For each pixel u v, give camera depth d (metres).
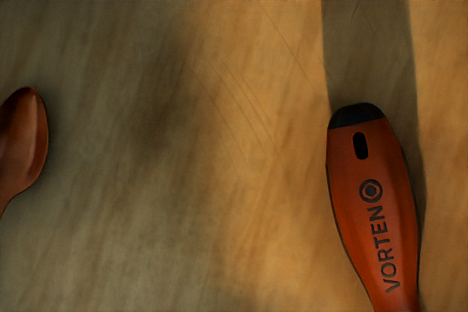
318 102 0.384
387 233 0.358
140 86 0.391
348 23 0.381
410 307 0.365
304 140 0.385
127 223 0.394
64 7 0.393
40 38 0.394
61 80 0.394
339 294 0.387
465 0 0.376
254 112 0.387
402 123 0.381
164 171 0.392
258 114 0.387
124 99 0.392
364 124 0.360
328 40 0.382
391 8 0.379
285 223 0.388
